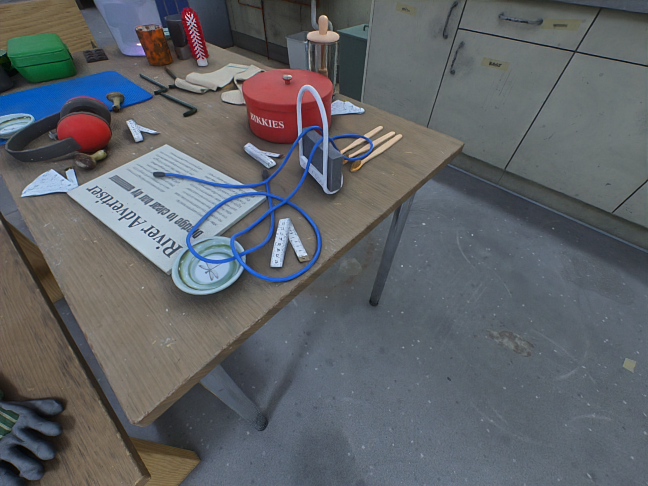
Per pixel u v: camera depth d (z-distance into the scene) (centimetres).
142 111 70.9
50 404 52.0
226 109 72.2
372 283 125.1
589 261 135.0
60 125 53.0
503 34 126.3
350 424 90.1
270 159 55.5
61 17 126.8
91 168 53.7
